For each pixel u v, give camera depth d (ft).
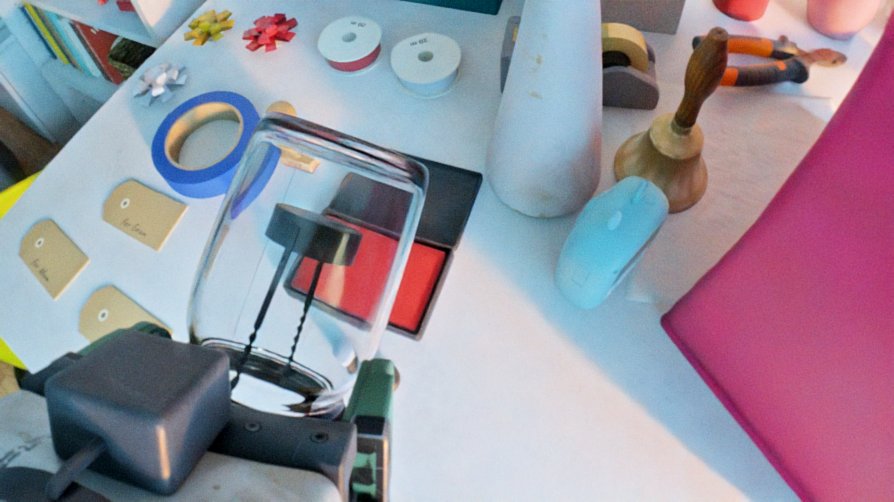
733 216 1.038
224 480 0.235
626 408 0.751
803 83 1.287
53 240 1.186
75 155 1.468
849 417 0.407
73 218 1.260
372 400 0.394
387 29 1.823
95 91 3.432
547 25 0.872
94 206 1.296
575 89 0.929
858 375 0.391
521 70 0.972
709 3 1.692
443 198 1.228
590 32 0.874
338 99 1.571
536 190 1.092
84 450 0.198
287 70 1.710
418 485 0.692
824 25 1.419
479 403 0.816
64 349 0.925
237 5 2.075
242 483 0.235
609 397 0.778
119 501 0.191
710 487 0.579
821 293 0.445
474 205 1.209
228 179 1.298
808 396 0.480
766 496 0.527
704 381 0.748
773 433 0.566
